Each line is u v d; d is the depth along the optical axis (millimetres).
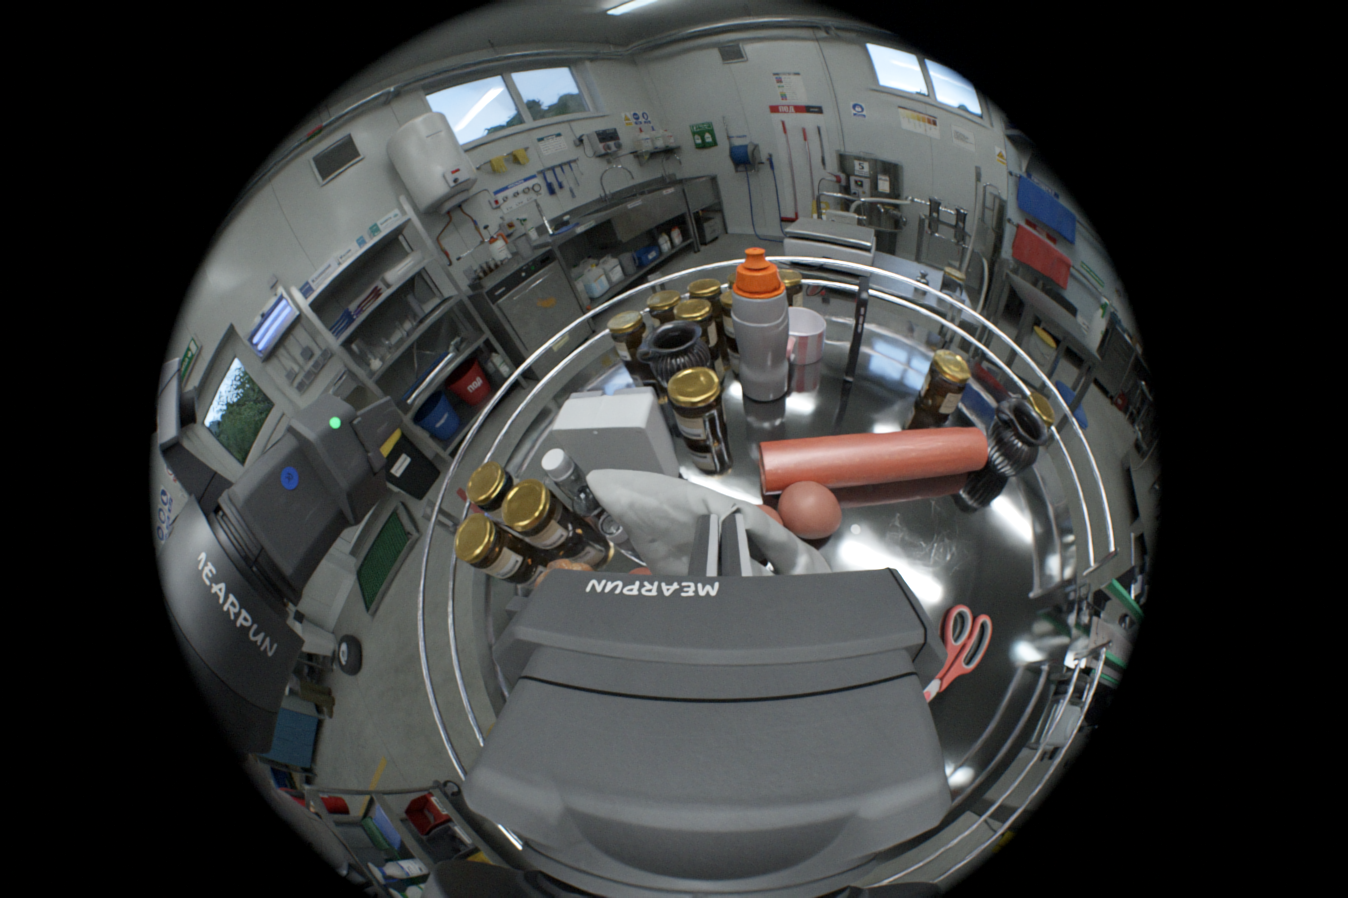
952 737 139
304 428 62
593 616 63
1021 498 230
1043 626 135
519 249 1909
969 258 1191
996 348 1265
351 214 761
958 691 167
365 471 86
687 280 2541
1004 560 211
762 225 2884
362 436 84
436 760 879
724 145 2099
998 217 689
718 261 2674
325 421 70
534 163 1570
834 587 61
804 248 597
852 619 51
